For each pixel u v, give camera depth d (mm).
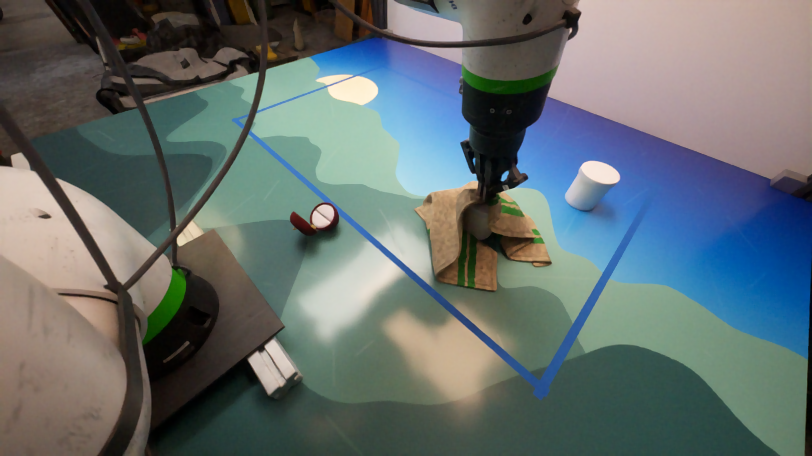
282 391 367
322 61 1118
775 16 570
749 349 430
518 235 504
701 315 464
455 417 367
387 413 369
